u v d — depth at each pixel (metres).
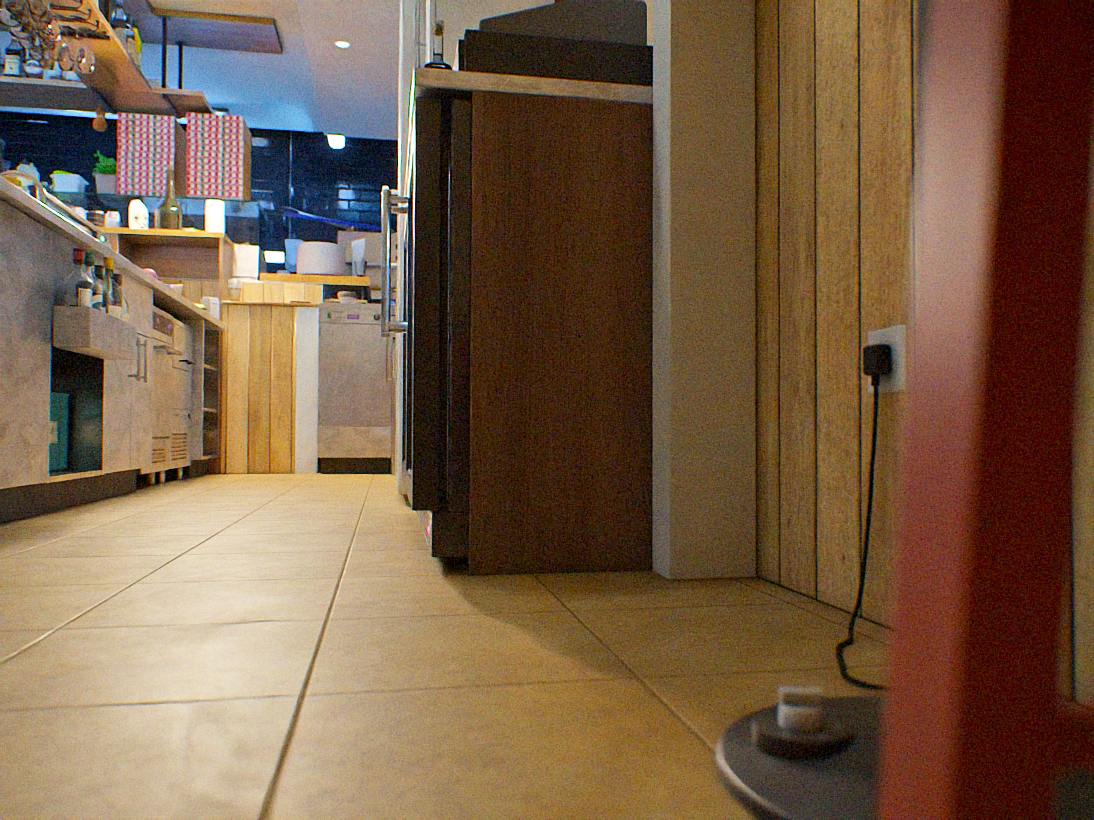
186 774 0.630
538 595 1.325
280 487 3.833
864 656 0.970
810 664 0.936
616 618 1.163
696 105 1.495
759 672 0.904
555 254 1.545
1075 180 0.214
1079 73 0.214
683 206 1.486
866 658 0.962
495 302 1.522
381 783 0.615
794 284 1.367
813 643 1.029
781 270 1.412
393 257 6.410
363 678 0.877
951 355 0.220
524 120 1.539
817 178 1.296
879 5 1.136
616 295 1.564
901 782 0.230
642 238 1.576
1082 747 0.224
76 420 2.940
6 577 1.468
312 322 5.108
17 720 0.746
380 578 1.473
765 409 1.468
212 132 5.295
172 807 0.575
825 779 0.568
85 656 0.958
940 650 0.217
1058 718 0.215
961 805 0.211
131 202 5.004
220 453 5.000
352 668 0.913
